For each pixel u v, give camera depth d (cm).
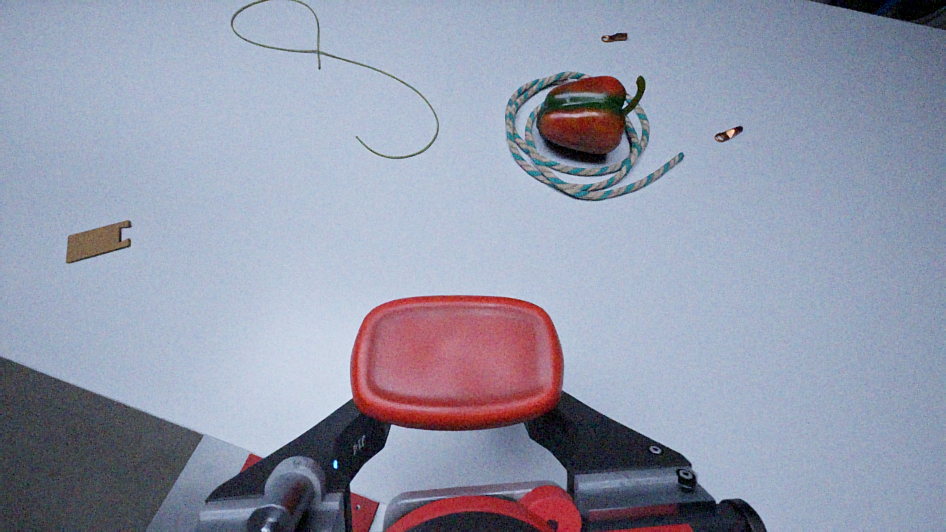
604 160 37.9
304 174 35.1
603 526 9.8
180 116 37.7
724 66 46.2
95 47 41.9
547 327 12.4
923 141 41.7
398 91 41.1
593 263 32.3
